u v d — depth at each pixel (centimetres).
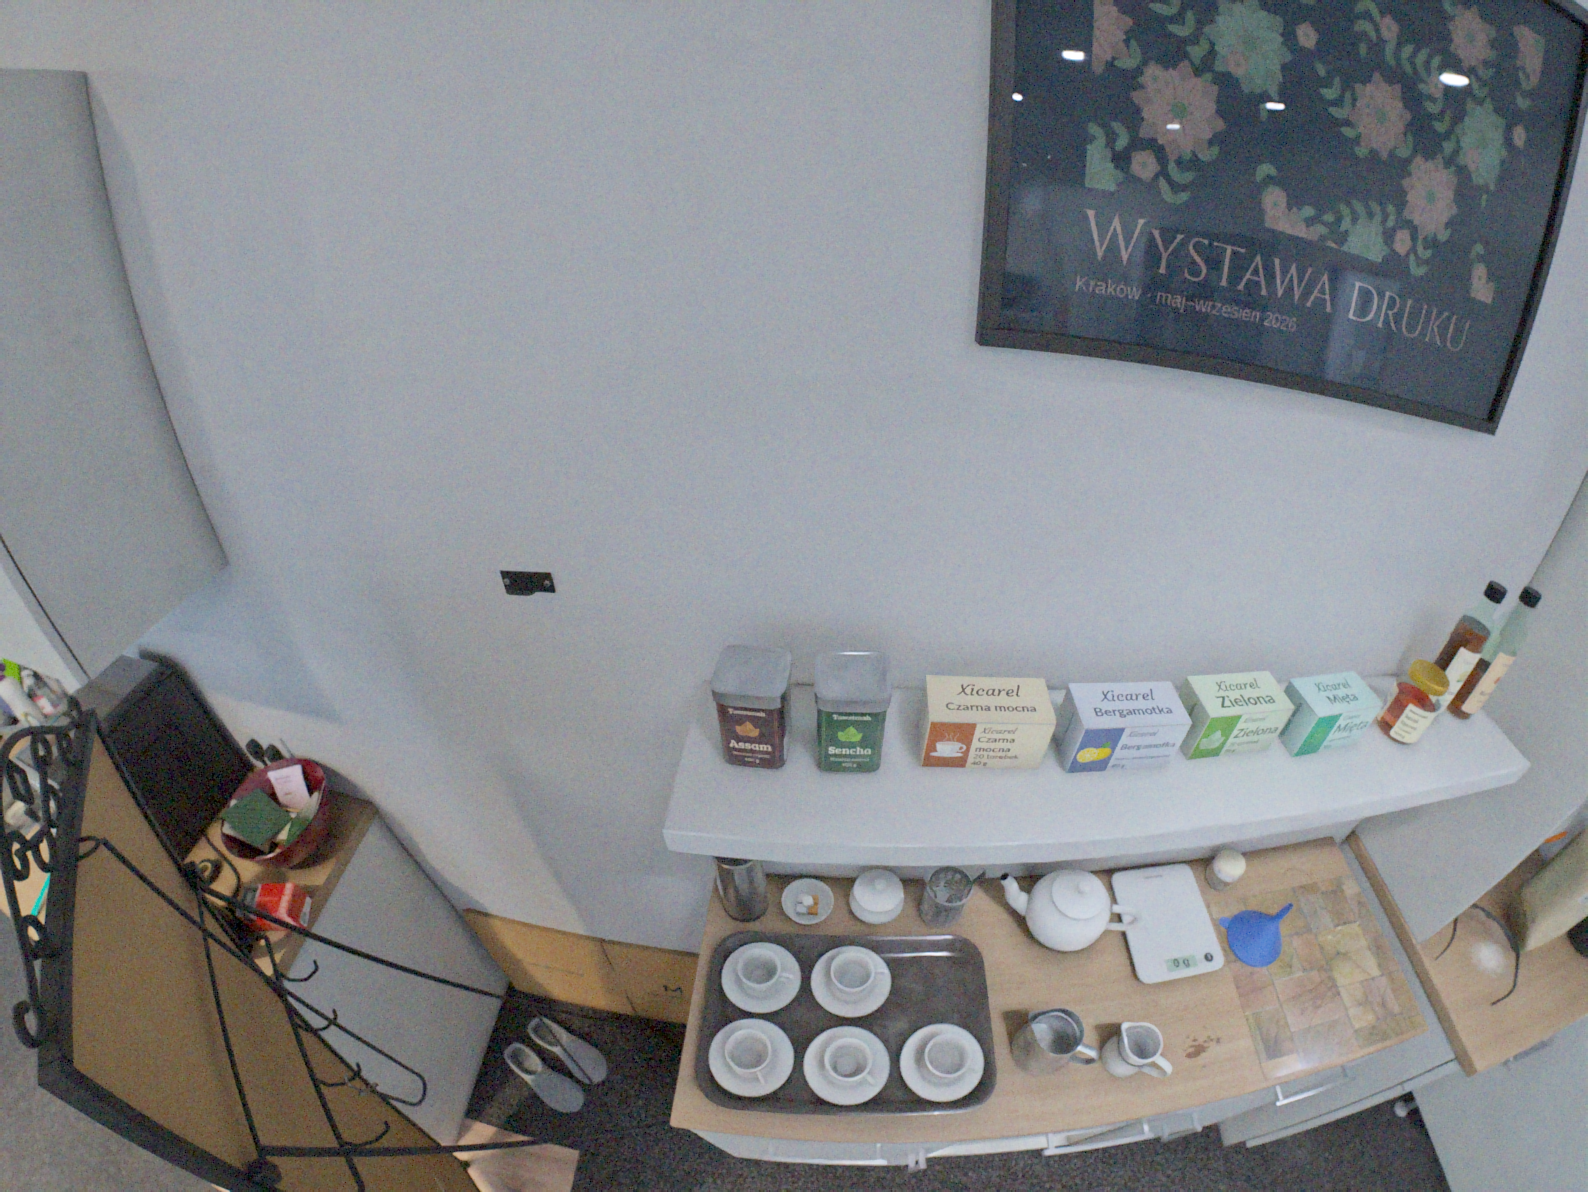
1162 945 78.0
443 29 34.5
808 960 82.5
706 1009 72.9
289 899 72.5
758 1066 66.0
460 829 100.7
